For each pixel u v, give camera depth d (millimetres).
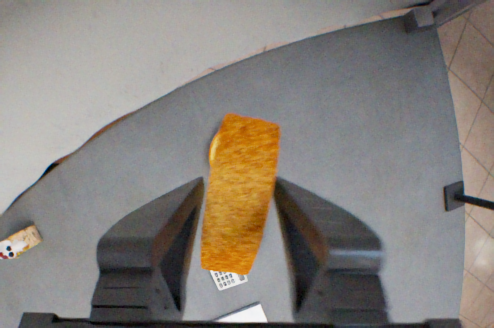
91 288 557
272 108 370
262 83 347
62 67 163
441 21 213
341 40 291
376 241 67
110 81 234
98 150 407
